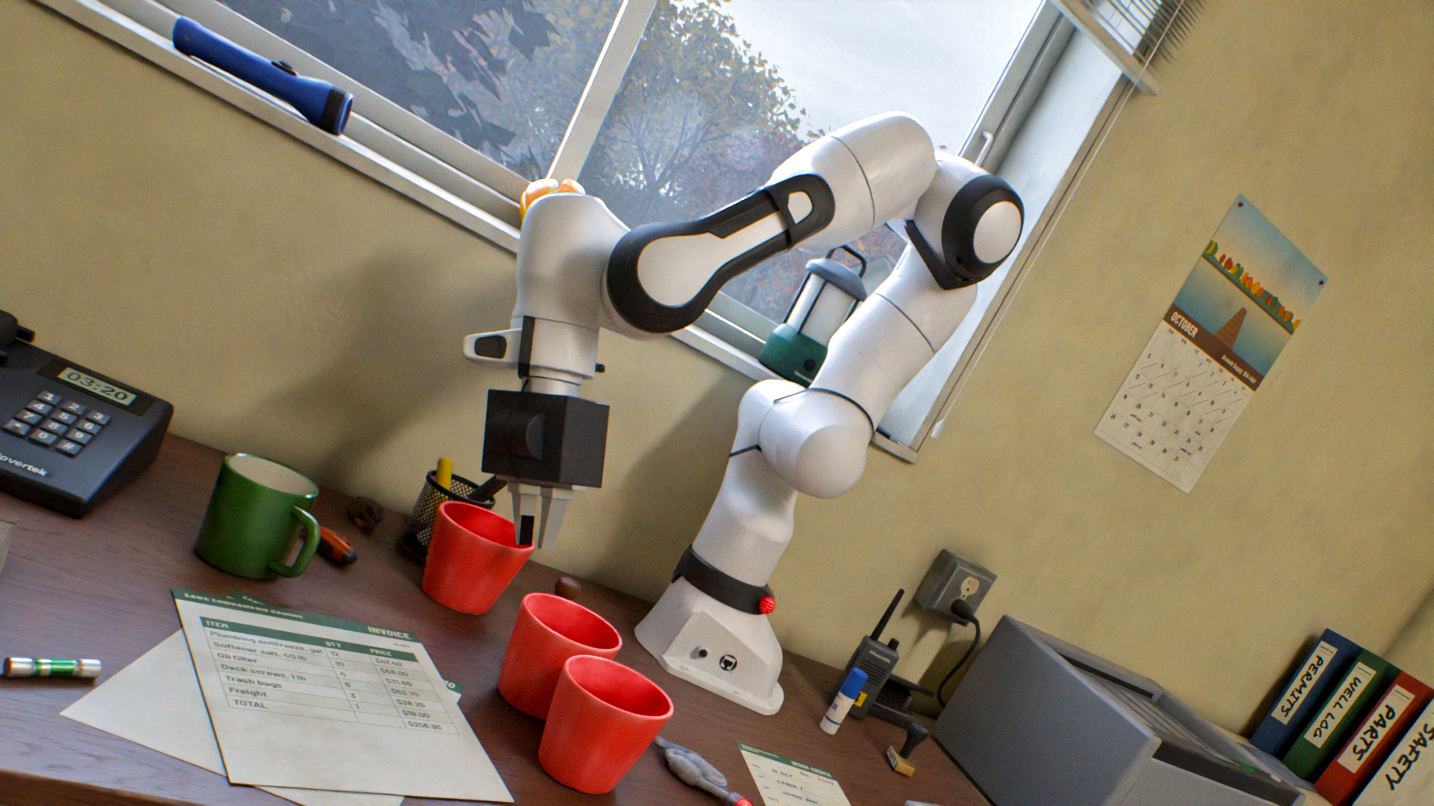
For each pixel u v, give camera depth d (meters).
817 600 1.653
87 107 1.015
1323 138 1.634
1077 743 1.486
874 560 1.662
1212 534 1.956
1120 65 1.403
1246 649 2.162
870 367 1.244
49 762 0.628
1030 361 1.605
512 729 0.961
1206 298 1.686
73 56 0.994
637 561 1.491
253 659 0.839
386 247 1.176
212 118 1.059
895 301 1.243
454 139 1.337
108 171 1.045
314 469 1.256
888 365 1.250
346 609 1.003
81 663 0.706
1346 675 2.103
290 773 0.734
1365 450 2.022
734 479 1.309
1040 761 1.532
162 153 1.055
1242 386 1.809
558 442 1.018
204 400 1.174
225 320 1.146
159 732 0.703
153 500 0.998
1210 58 1.487
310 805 0.716
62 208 1.044
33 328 1.080
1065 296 1.576
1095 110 1.464
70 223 1.052
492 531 1.187
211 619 0.859
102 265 1.078
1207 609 2.052
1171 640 2.051
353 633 0.964
